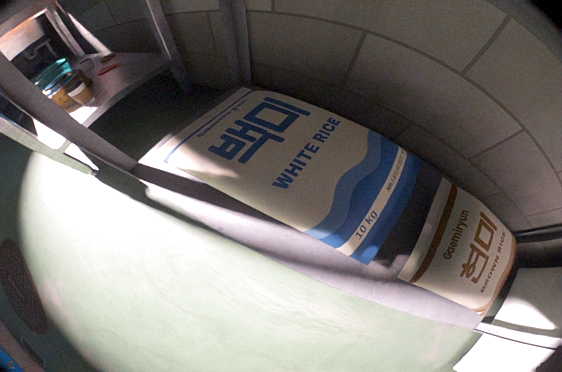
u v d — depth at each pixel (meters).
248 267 0.444
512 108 0.149
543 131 0.112
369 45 0.247
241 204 0.396
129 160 0.403
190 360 0.316
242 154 0.320
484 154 0.291
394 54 0.237
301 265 0.352
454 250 0.266
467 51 0.131
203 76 0.614
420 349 0.301
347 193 0.298
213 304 0.403
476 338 0.256
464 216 0.295
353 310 0.395
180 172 0.421
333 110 0.500
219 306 0.402
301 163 0.314
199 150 0.327
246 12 0.264
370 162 0.318
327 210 0.287
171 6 0.266
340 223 0.284
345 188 0.301
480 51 0.111
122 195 0.506
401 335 0.343
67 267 0.402
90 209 0.486
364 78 0.339
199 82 0.669
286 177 0.305
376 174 0.310
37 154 0.577
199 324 0.376
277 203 0.300
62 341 0.236
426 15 0.113
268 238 0.372
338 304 0.404
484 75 0.147
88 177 0.528
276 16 0.257
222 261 0.449
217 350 0.341
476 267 0.235
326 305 0.404
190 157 0.330
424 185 0.416
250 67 0.473
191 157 0.329
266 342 0.359
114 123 0.616
